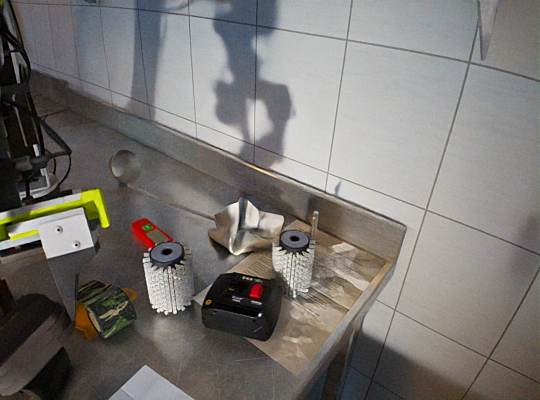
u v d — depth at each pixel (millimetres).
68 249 286
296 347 524
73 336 513
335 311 585
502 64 482
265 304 517
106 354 494
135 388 455
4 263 622
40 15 1283
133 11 928
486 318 639
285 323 559
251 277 561
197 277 633
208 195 866
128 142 1100
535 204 521
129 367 481
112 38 1031
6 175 268
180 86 922
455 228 616
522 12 439
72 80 1283
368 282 645
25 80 530
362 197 708
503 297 604
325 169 738
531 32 442
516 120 498
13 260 630
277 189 810
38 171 635
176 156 1007
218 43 789
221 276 579
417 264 689
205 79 857
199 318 559
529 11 434
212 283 622
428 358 756
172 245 549
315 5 621
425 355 758
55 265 284
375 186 681
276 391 467
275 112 763
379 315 796
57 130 1154
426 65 548
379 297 777
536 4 426
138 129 1076
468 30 493
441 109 559
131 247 691
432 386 777
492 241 584
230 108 841
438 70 540
